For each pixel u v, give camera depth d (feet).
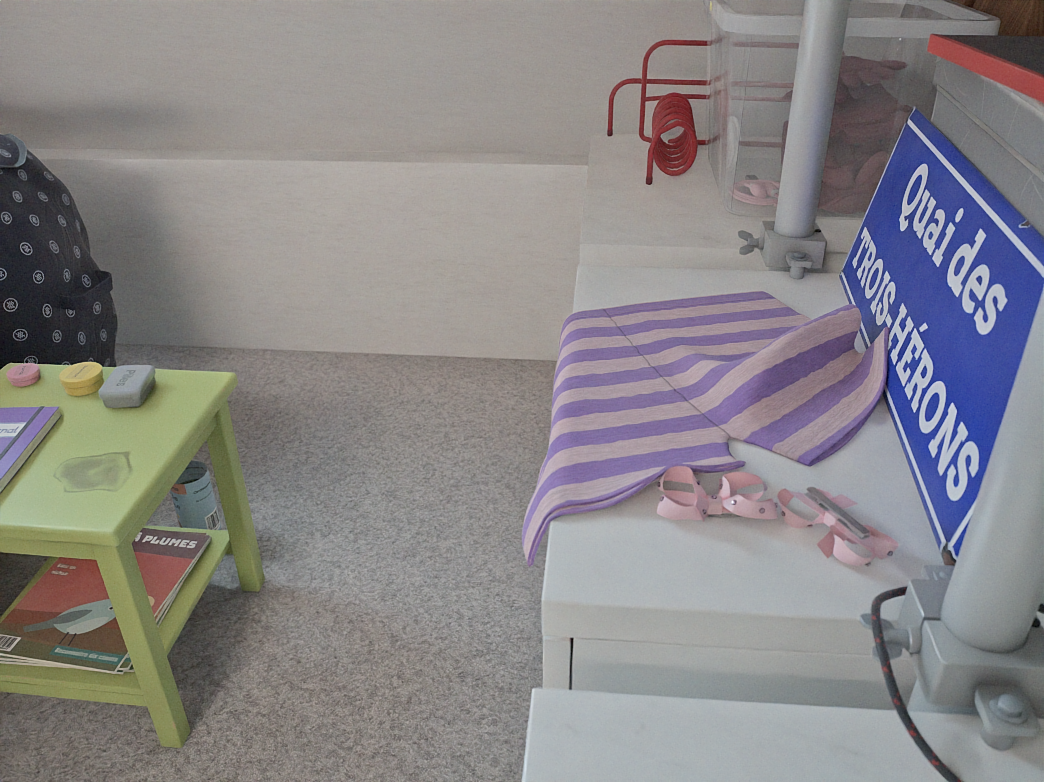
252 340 6.741
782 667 1.833
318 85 5.552
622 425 2.348
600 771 1.453
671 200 4.020
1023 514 1.365
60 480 3.233
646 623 1.806
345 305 6.506
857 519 2.018
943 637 1.535
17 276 4.523
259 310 6.600
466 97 5.563
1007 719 1.427
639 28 4.908
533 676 3.968
